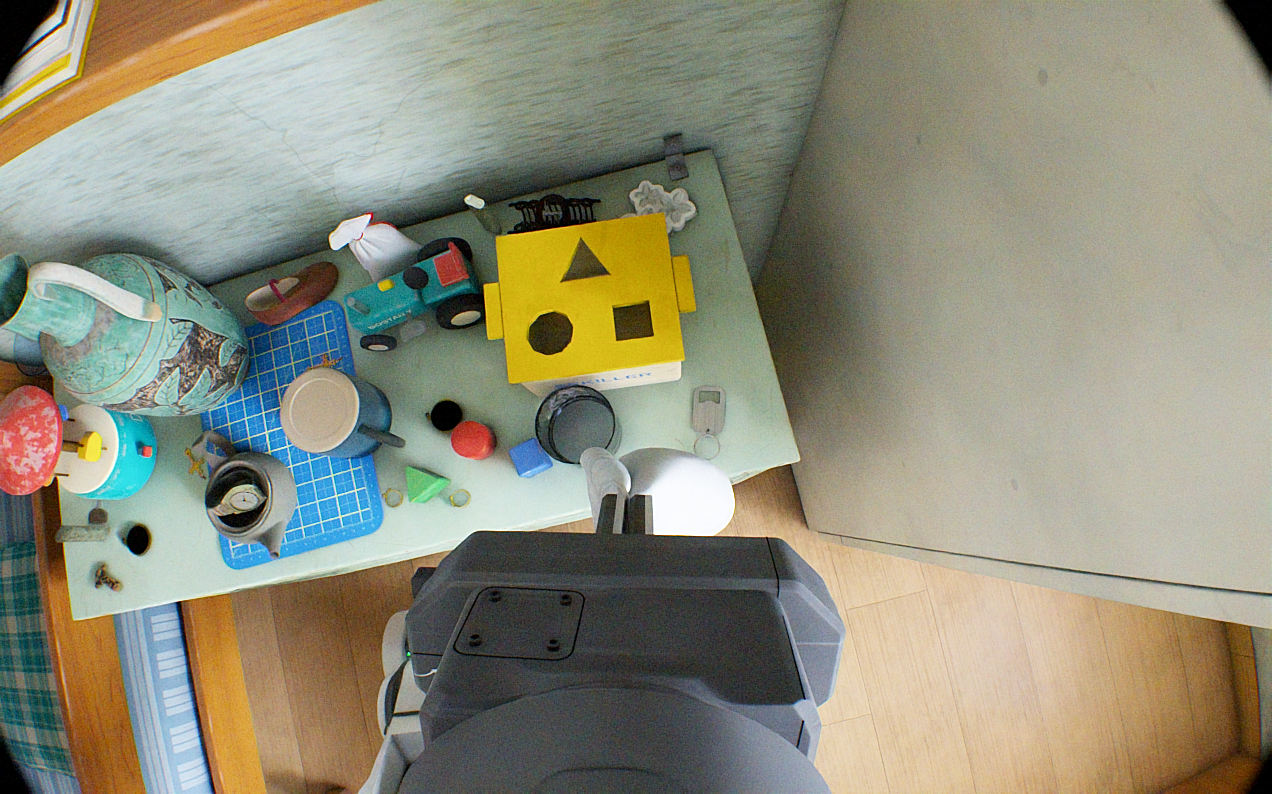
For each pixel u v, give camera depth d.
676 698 0.100
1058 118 0.332
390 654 1.234
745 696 0.124
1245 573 0.267
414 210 0.753
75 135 0.472
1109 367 0.345
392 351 0.746
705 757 0.090
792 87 0.680
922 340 0.598
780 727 0.124
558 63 0.567
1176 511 0.312
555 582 0.159
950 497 0.617
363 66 0.510
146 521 0.737
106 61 0.225
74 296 0.520
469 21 0.492
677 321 0.609
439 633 0.164
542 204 0.720
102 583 0.729
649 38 0.561
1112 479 0.364
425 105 0.579
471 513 0.709
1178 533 0.313
